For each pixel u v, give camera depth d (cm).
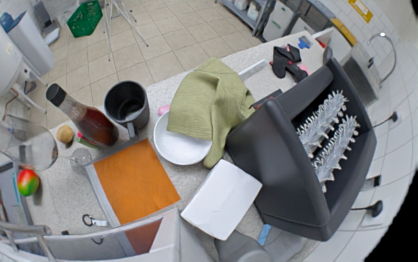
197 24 195.7
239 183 20.2
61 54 170.9
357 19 64.9
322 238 6.6
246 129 21.1
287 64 45.1
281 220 16.0
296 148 12.8
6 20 75.4
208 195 19.7
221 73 42.6
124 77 151.0
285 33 139.5
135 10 215.3
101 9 223.5
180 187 28.6
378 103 33.1
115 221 23.4
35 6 151.3
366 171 8.9
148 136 34.1
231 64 45.0
